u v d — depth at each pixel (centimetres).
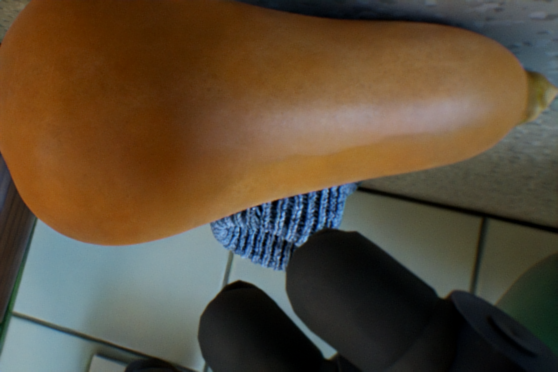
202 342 7.9
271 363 7.4
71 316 41.2
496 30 12.0
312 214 20.9
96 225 12.0
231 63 11.1
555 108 15.5
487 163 23.3
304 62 11.2
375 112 11.2
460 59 11.1
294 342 7.5
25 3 17.9
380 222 37.3
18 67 11.5
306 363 7.4
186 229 12.8
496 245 35.4
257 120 11.1
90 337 40.9
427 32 11.5
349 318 6.3
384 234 37.1
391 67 11.2
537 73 11.8
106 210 11.6
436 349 6.0
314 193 21.0
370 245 6.7
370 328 6.2
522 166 22.4
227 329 7.6
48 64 11.1
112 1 11.4
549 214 31.0
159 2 11.5
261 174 11.7
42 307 41.9
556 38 11.7
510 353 5.7
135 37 10.9
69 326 41.1
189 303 39.3
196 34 11.2
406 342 6.1
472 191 30.0
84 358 40.4
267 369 7.4
